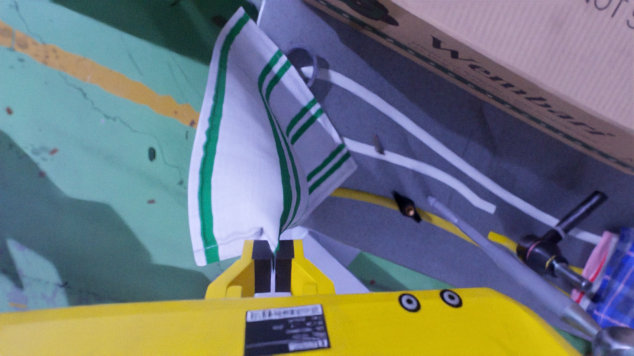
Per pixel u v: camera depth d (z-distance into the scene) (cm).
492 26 24.3
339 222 43.6
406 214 41.0
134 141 108.4
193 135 109.9
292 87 36.7
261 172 17.4
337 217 43.4
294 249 13.8
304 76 38.0
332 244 125.0
